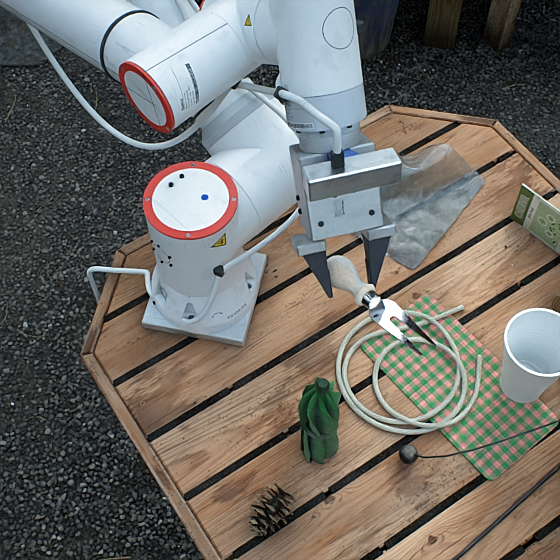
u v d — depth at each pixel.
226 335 1.239
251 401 1.209
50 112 2.537
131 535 1.929
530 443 1.173
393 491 1.144
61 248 2.299
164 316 1.246
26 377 2.120
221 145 1.151
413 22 2.709
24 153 2.458
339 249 1.332
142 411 1.203
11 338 2.174
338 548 1.108
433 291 1.294
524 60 2.623
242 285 1.219
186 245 1.080
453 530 1.118
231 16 0.885
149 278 1.271
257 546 1.110
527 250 1.328
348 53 0.839
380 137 1.440
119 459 2.013
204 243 1.082
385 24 2.524
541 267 1.313
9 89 2.584
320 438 1.094
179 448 1.176
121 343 1.255
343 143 0.875
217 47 0.873
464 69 2.607
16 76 2.611
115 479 1.991
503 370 1.171
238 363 1.238
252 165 1.127
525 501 1.136
